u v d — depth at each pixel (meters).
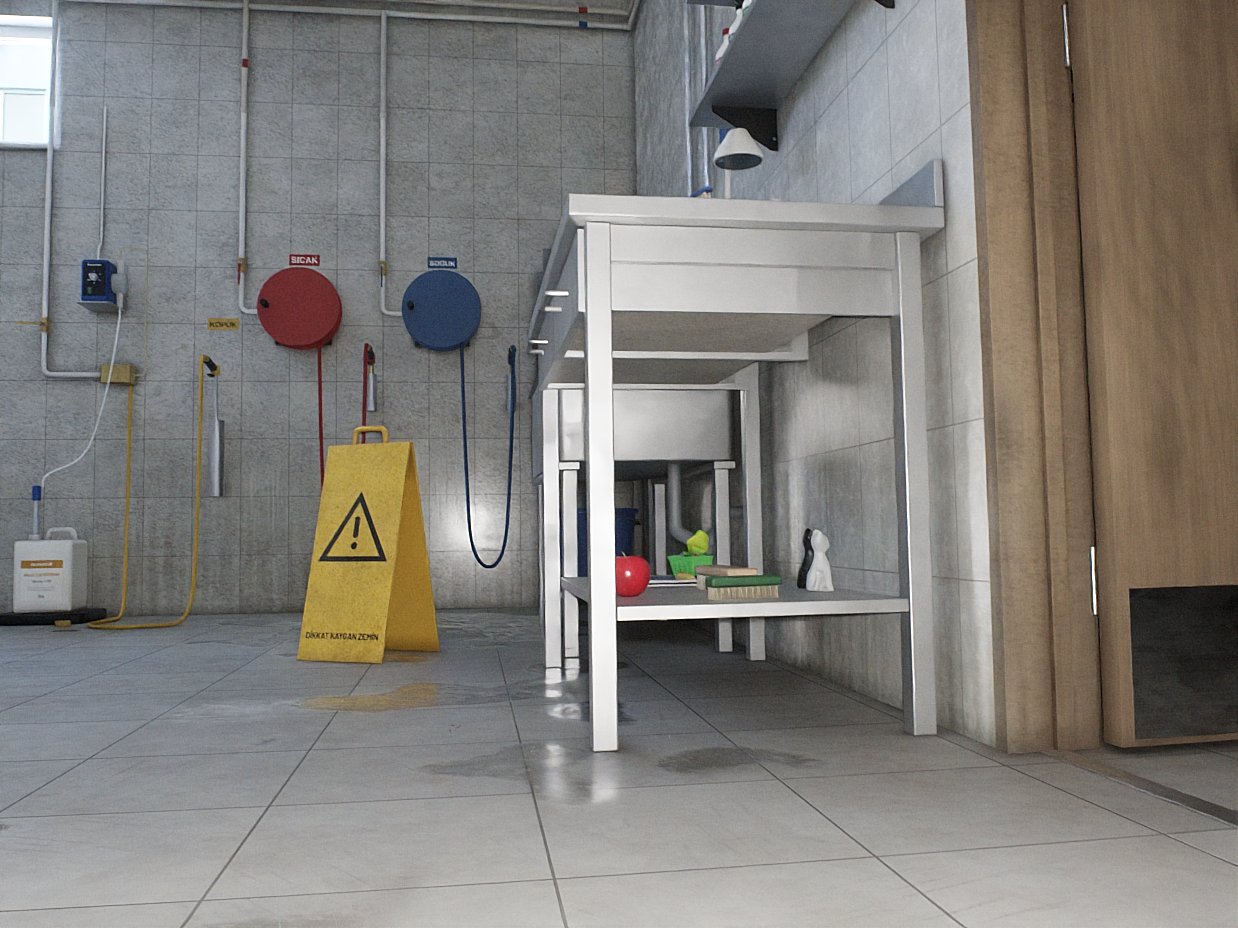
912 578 1.638
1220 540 1.511
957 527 1.632
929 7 1.713
